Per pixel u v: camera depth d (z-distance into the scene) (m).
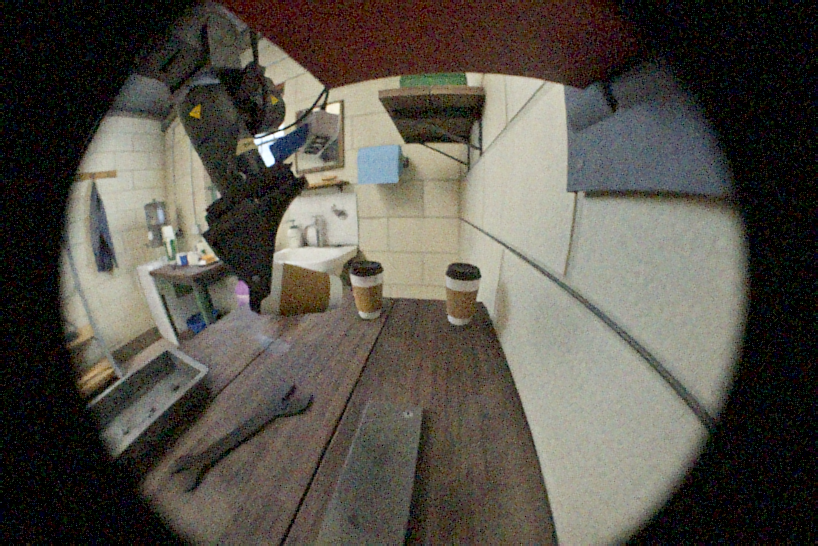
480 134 0.457
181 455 0.103
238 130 0.111
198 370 0.190
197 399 0.172
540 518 0.084
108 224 0.736
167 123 1.044
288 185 0.146
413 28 0.054
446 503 0.113
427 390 0.238
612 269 0.097
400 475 0.129
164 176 1.287
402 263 1.223
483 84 0.378
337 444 0.166
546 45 0.050
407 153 1.015
